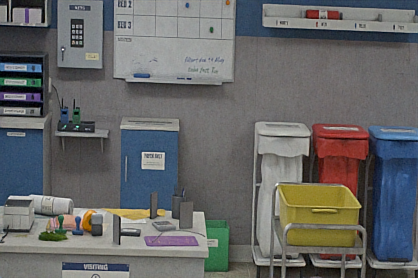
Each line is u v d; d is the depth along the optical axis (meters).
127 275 5.217
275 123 7.928
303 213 5.323
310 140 8.152
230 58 8.010
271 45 8.029
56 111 8.009
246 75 8.052
